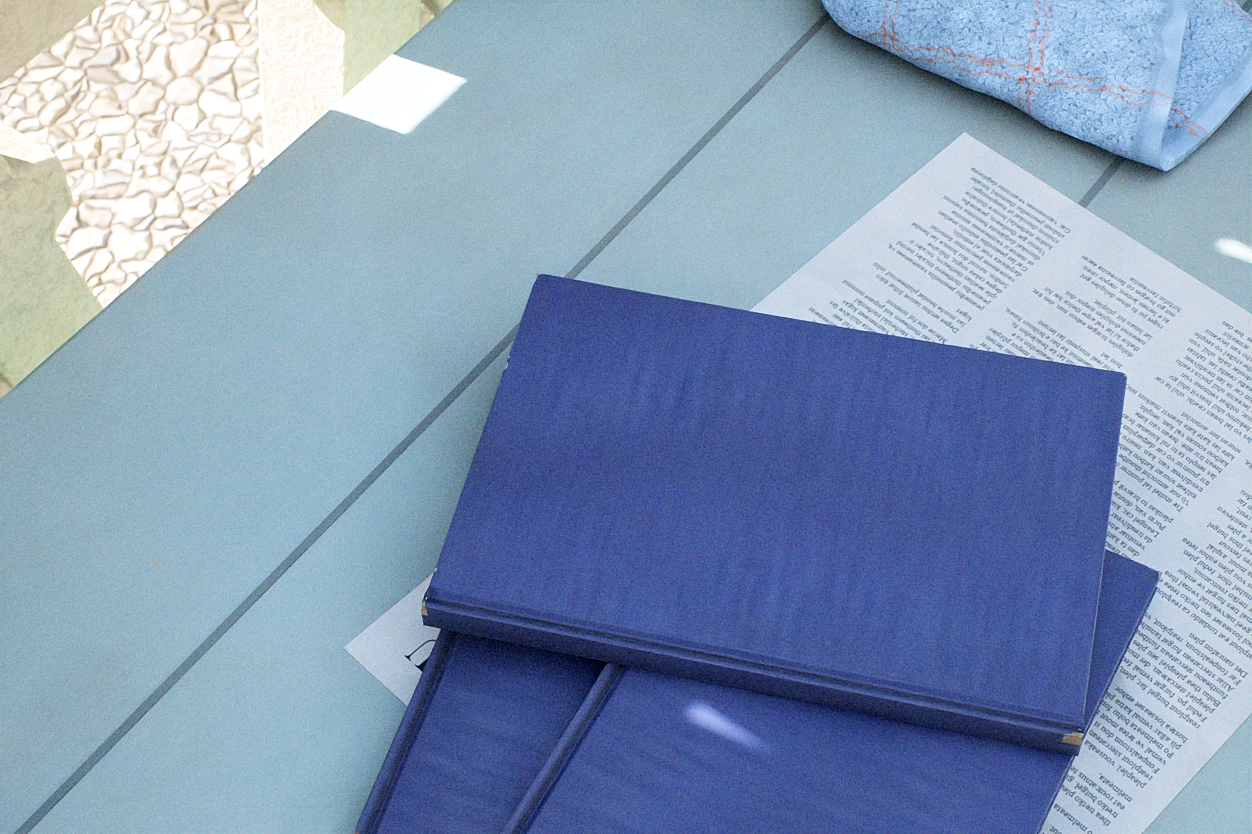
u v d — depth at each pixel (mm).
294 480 699
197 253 759
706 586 631
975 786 602
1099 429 661
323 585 675
